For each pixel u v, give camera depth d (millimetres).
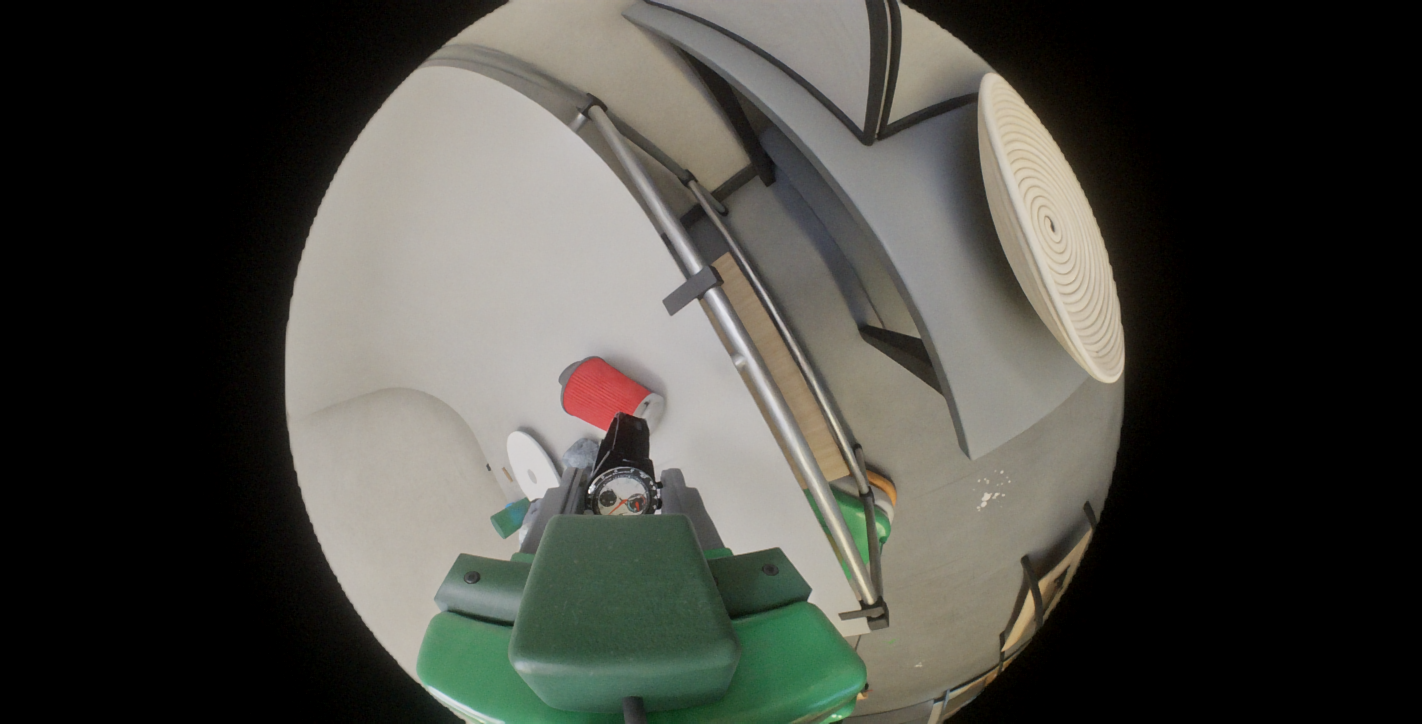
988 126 51
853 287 799
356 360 339
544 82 221
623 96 362
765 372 301
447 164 217
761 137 592
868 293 590
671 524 51
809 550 314
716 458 341
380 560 318
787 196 813
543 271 384
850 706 225
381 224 202
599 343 383
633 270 332
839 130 147
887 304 576
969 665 661
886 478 827
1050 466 523
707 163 684
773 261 889
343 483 310
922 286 154
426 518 535
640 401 305
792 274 873
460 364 555
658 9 151
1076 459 426
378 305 312
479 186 273
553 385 455
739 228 908
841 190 167
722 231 636
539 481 514
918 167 131
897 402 811
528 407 514
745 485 332
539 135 246
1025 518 590
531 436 536
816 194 582
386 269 274
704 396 328
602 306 366
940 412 748
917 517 837
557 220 335
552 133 248
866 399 856
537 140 250
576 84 288
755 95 164
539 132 242
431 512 560
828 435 627
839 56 81
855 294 802
